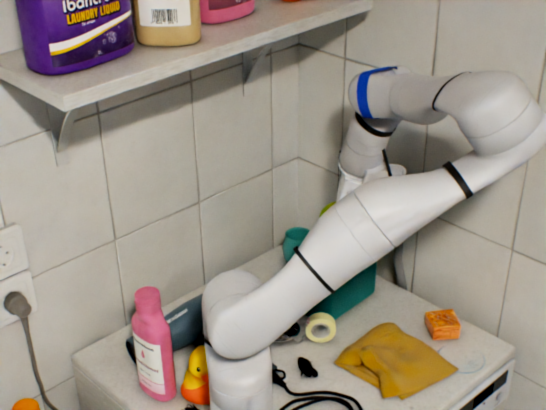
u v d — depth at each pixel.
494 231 1.461
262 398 1.157
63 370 1.560
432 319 1.504
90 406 1.522
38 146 1.332
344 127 1.645
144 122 1.462
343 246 1.024
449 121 1.443
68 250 1.456
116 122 1.420
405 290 1.634
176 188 1.577
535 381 1.523
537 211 1.377
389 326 1.500
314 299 1.060
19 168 1.324
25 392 1.517
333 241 1.026
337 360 1.450
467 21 1.339
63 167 1.381
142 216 1.545
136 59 1.179
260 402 1.158
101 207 1.470
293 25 1.304
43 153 1.344
